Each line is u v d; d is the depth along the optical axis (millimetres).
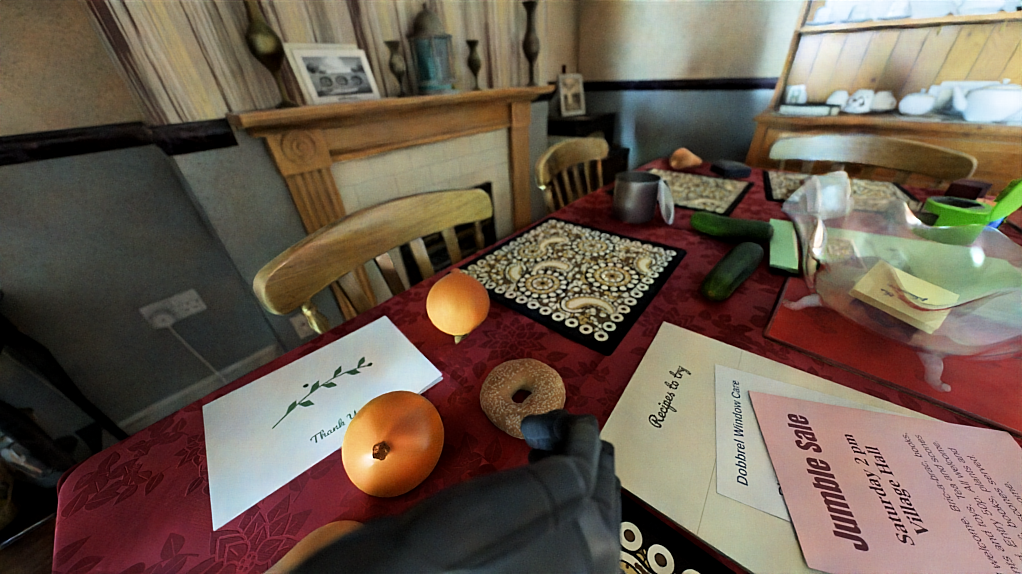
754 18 1645
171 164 931
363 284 1146
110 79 831
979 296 417
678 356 375
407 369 376
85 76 799
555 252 608
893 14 1258
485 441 301
